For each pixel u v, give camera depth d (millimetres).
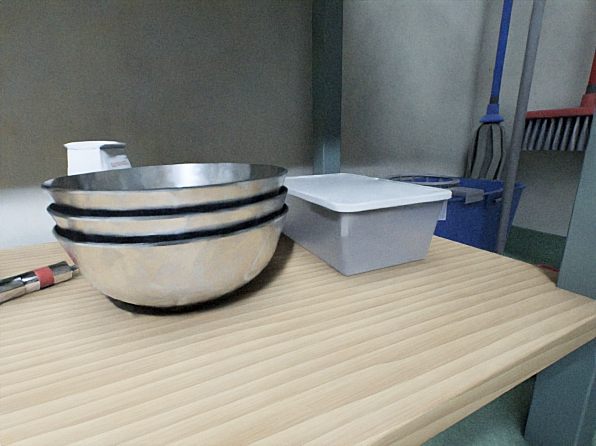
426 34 914
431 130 1010
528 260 988
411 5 868
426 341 276
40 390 234
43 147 577
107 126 614
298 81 770
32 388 236
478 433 434
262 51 715
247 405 215
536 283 375
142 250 253
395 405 212
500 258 451
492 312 317
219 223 269
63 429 202
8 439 196
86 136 602
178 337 291
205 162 713
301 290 373
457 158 1096
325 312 325
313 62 726
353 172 907
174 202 249
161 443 190
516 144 639
